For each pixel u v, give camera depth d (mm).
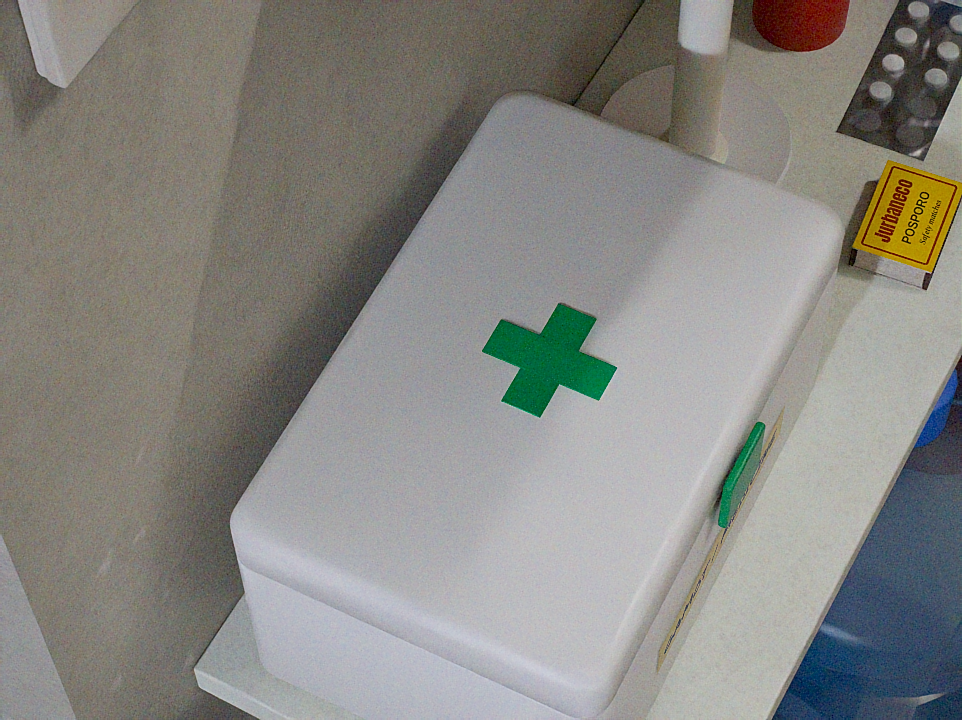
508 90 964
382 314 850
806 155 1037
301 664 870
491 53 925
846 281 999
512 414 825
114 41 635
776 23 1060
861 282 999
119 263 696
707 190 879
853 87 1058
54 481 718
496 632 778
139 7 640
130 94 657
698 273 858
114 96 649
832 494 941
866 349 980
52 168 633
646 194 878
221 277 771
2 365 655
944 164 1033
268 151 763
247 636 911
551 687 774
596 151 890
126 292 709
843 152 1038
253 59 722
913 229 995
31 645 774
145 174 687
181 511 826
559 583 788
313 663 863
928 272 984
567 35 1006
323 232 839
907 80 1059
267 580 819
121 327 716
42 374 680
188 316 759
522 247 865
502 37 929
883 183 1009
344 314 895
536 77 991
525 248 865
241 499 810
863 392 968
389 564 793
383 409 827
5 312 643
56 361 685
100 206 669
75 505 740
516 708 803
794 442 955
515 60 956
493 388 831
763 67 1066
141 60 654
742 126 1040
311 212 820
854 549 928
